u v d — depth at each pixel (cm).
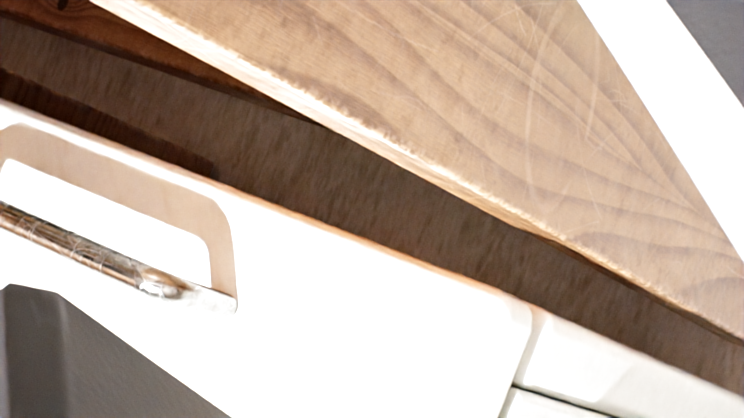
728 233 5.7
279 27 42.7
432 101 50.3
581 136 59.9
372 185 110.7
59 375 8.2
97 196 69.4
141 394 8.9
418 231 108.5
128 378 8.9
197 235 66.7
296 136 114.2
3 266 71.0
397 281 62.3
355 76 46.3
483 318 60.5
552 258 103.9
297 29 43.4
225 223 66.3
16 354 8.3
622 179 64.2
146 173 68.6
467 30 50.7
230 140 116.6
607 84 60.5
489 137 54.0
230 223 66.2
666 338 99.4
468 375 60.4
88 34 106.3
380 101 47.8
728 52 6.3
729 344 97.6
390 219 109.6
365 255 63.3
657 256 69.9
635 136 64.1
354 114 46.9
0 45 128.4
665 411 78.6
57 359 8.3
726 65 6.3
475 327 60.5
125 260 63.5
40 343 8.4
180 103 119.2
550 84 56.6
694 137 6.1
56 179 70.6
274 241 65.1
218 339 65.3
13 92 96.6
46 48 126.1
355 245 63.6
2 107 73.2
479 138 53.5
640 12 6.8
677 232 71.1
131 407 8.7
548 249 104.1
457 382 60.4
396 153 51.8
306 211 112.6
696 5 6.6
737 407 88.7
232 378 64.6
